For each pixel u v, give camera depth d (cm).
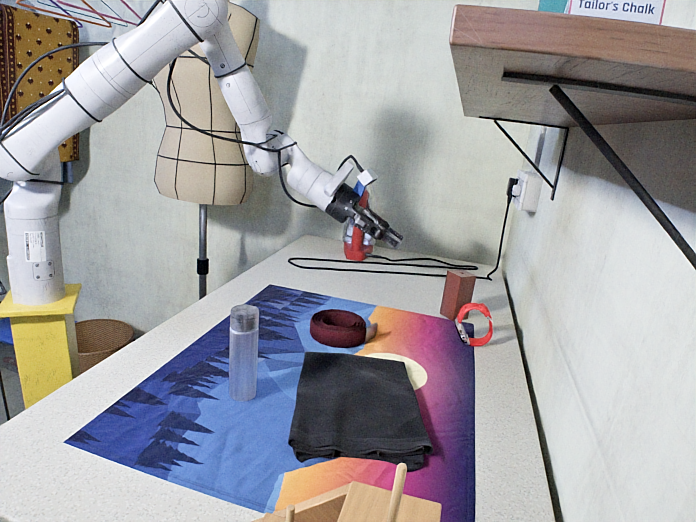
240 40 117.4
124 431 52.5
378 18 138.7
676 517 27.3
